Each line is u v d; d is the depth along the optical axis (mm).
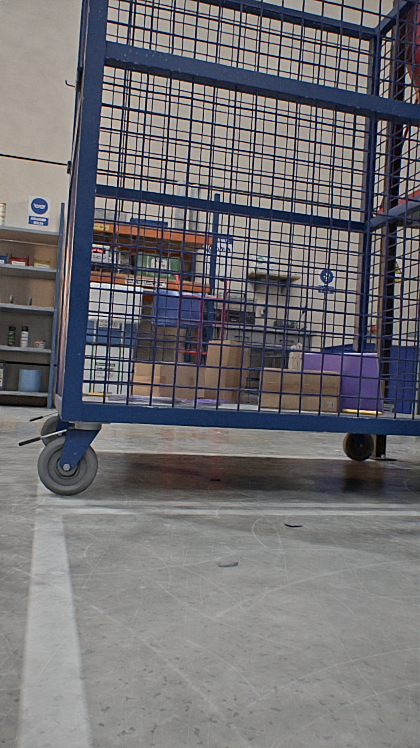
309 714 457
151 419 1292
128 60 1290
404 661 562
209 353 2112
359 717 457
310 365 1728
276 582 777
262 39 6649
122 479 1567
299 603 703
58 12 6084
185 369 1622
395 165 2577
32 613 624
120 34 6243
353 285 6891
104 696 466
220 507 1264
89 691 472
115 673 504
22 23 5991
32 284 5979
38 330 5987
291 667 535
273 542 989
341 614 675
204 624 622
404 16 2600
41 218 6009
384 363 2549
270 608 681
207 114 6473
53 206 6042
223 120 6518
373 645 594
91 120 1267
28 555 831
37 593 684
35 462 1797
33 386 5661
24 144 5979
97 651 544
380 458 2504
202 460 2112
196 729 428
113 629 595
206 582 760
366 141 2492
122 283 5332
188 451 2398
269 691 489
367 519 1230
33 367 5969
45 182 6026
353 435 2398
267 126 6649
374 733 437
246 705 465
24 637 564
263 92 1385
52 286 6028
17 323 5936
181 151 6392
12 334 5730
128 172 6243
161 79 6348
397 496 1559
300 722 445
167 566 819
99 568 792
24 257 5963
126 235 5665
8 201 5932
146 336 6266
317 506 1344
